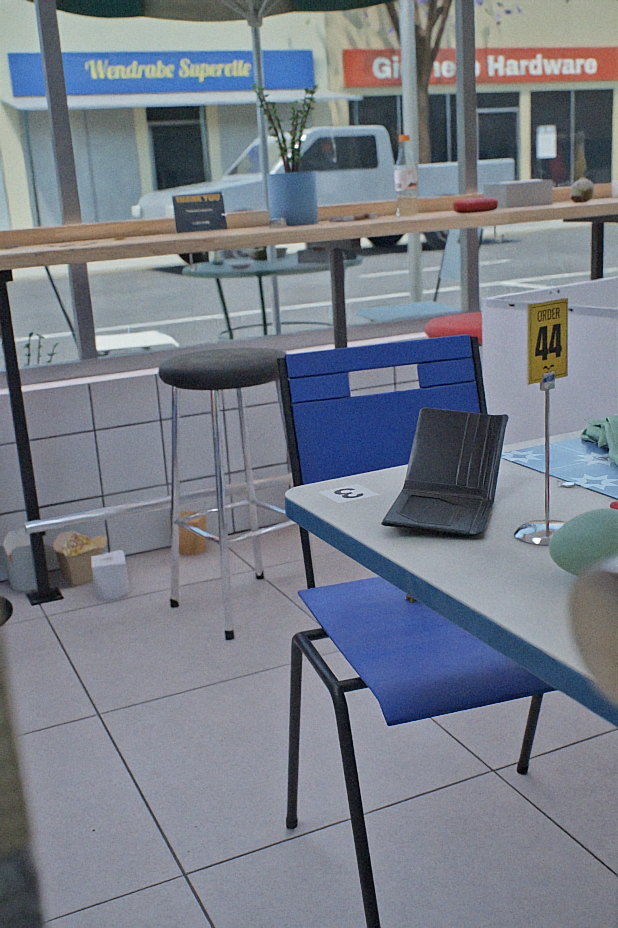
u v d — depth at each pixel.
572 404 2.327
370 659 1.375
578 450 1.220
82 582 2.933
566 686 0.712
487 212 2.995
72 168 2.896
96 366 3.051
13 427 2.902
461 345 1.701
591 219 3.360
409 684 1.300
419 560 0.911
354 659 1.378
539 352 0.901
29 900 0.261
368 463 1.656
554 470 1.147
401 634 1.445
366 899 1.335
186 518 2.679
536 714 1.801
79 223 2.938
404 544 0.953
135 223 2.890
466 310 3.558
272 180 2.905
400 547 0.946
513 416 2.487
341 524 1.019
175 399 2.563
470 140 3.406
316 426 1.634
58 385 2.943
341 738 1.341
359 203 3.165
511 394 2.477
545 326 0.899
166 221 2.926
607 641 0.288
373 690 1.292
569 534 0.826
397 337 3.411
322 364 1.638
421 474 1.076
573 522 0.831
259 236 2.698
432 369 1.687
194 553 3.101
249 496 2.788
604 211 3.145
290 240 2.737
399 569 0.907
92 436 3.004
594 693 0.684
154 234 2.920
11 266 2.454
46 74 2.812
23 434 2.715
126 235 2.887
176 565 2.694
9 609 2.756
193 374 2.385
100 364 3.055
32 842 0.259
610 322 2.194
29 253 2.465
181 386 2.417
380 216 3.196
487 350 2.512
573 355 2.295
